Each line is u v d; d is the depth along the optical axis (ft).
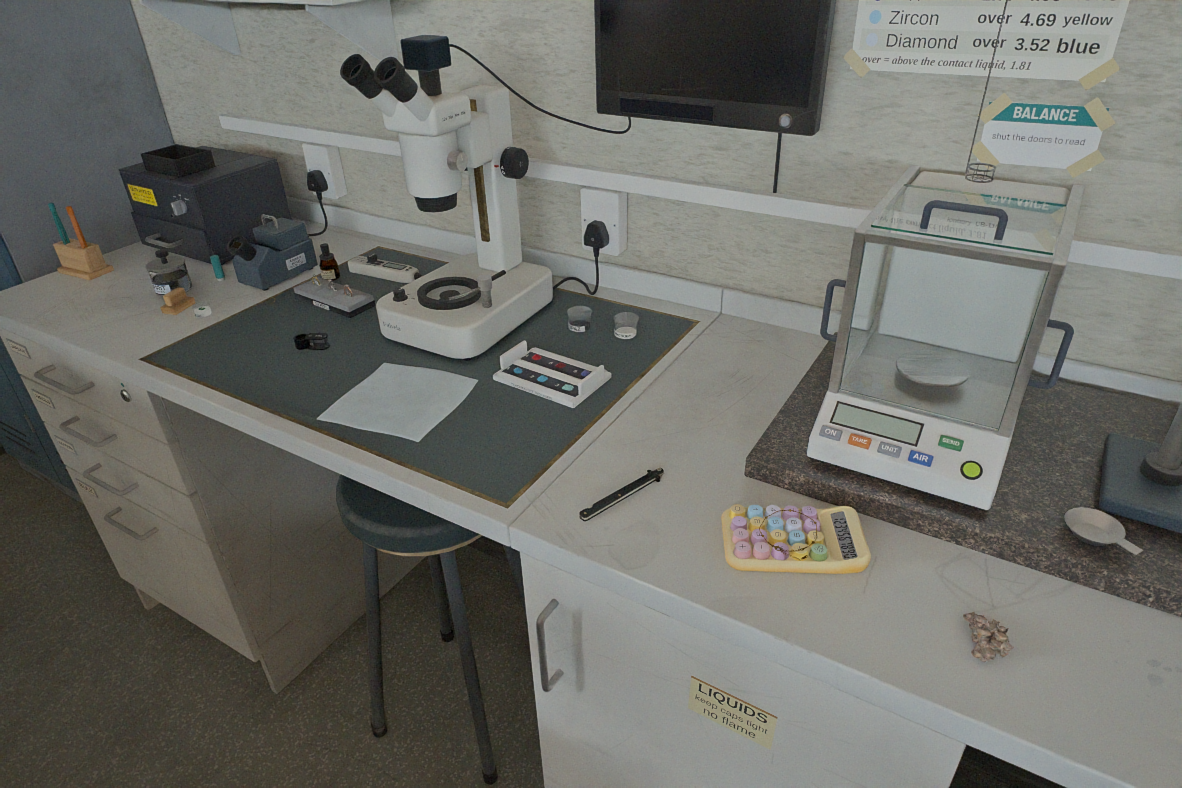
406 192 5.251
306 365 3.991
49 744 5.349
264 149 5.824
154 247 5.395
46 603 6.459
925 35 3.214
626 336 4.090
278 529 5.220
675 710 2.981
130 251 5.448
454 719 5.409
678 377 3.770
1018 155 3.244
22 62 5.327
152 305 4.674
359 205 5.563
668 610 2.641
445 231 5.165
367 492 4.242
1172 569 2.487
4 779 5.141
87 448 5.084
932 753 2.371
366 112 5.094
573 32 4.047
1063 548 2.582
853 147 3.584
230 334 4.315
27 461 7.640
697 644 2.719
